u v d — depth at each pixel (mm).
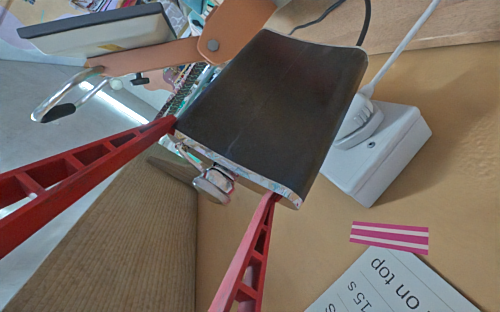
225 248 298
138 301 226
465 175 117
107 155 84
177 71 6676
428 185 132
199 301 271
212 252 321
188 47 374
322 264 164
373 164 142
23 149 2001
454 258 100
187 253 348
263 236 101
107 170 88
